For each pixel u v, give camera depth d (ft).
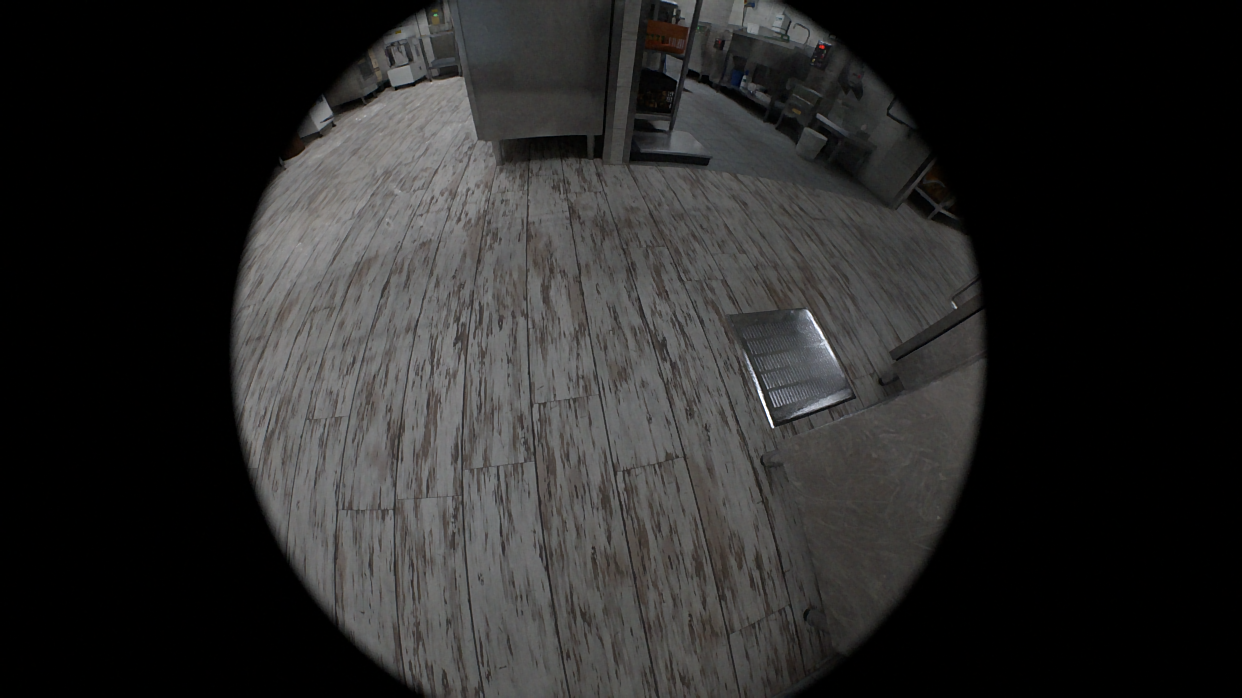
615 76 3.058
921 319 3.361
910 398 0.855
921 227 5.868
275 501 1.414
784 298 3.068
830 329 2.909
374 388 2.059
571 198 3.669
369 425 1.897
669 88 4.497
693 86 10.031
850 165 6.742
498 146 3.809
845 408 2.380
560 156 4.397
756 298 3.003
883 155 5.531
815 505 1.422
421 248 2.966
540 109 3.388
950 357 1.678
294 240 2.994
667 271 3.059
